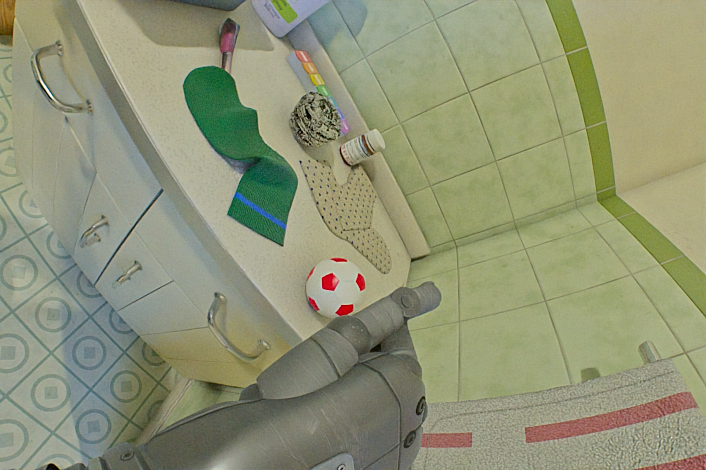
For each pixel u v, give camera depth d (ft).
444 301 1.652
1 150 1.237
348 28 1.435
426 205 1.970
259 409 0.222
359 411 0.253
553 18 1.109
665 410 0.402
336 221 1.320
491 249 1.834
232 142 0.852
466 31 1.295
